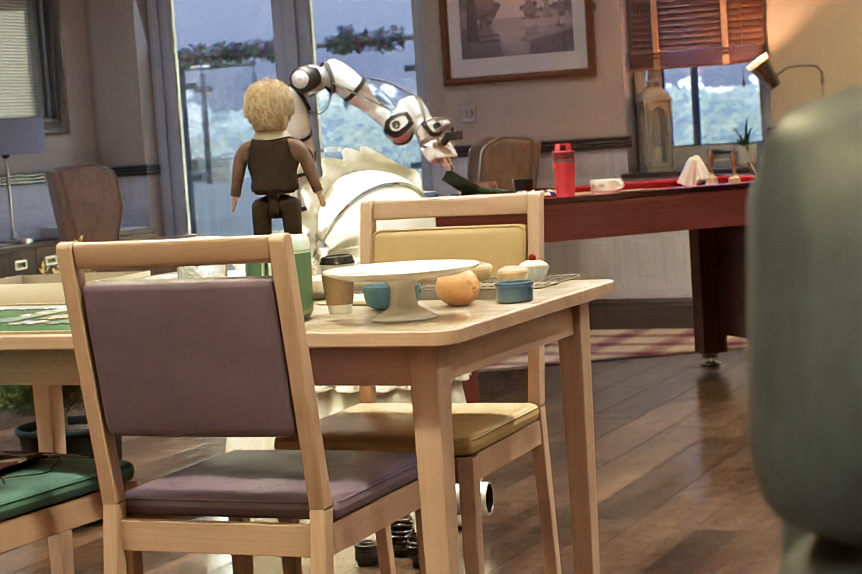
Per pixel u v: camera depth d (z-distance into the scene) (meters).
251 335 2.952
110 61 10.320
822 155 0.724
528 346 3.443
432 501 3.063
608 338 8.789
